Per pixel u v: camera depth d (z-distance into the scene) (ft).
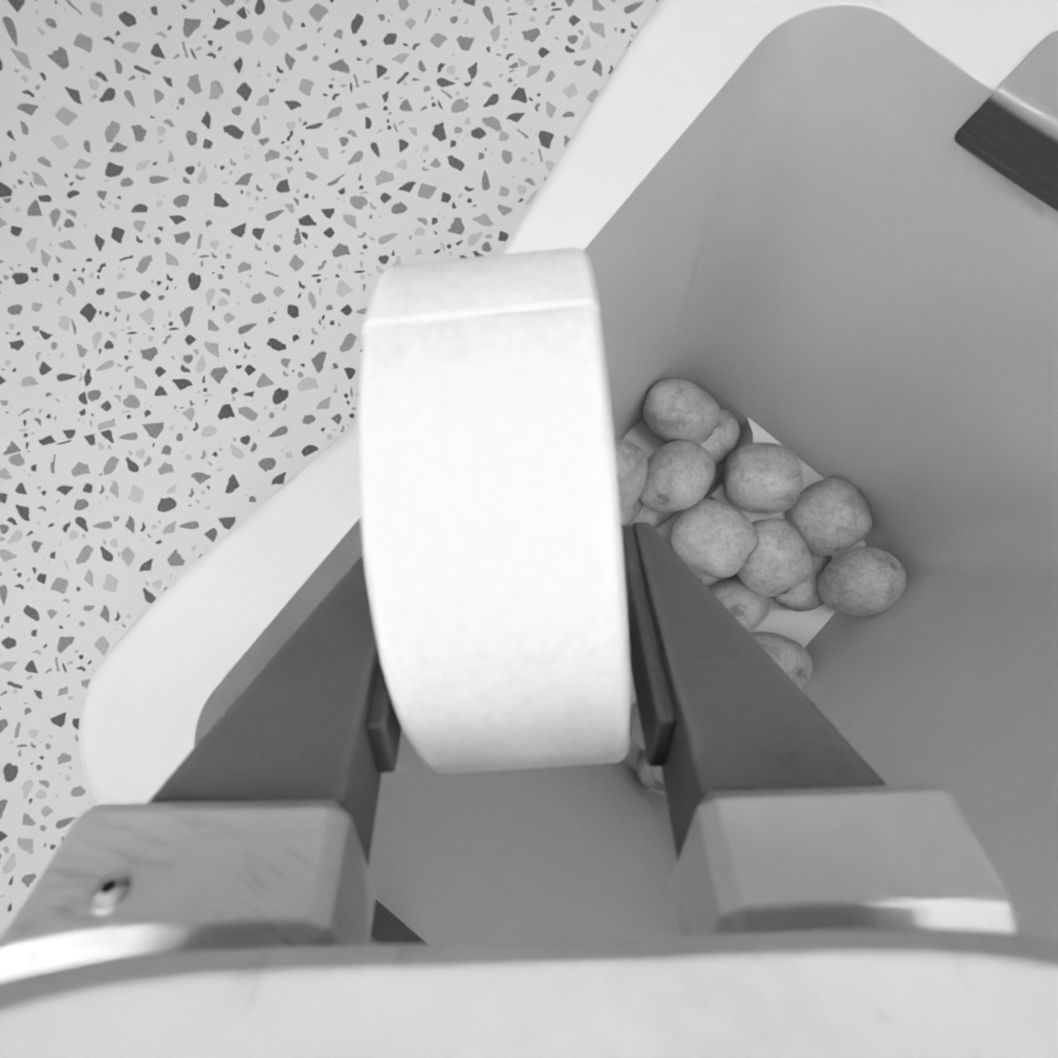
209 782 0.202
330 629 0.254
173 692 0.611
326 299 1.750
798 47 0.632
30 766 1.762
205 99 1.781
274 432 1.749
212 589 0.612
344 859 0.186
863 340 0.995
